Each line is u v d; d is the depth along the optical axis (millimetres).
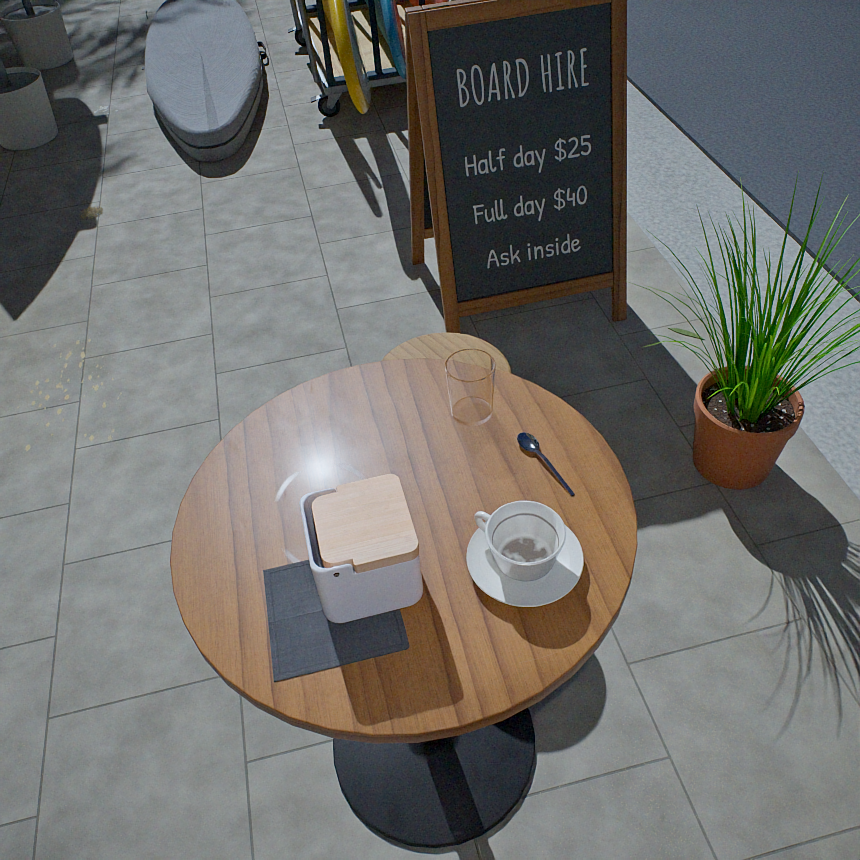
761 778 1515
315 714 895
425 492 1109
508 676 912
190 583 1029
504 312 2552
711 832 1455
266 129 3580
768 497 1973
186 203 3168
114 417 2331
